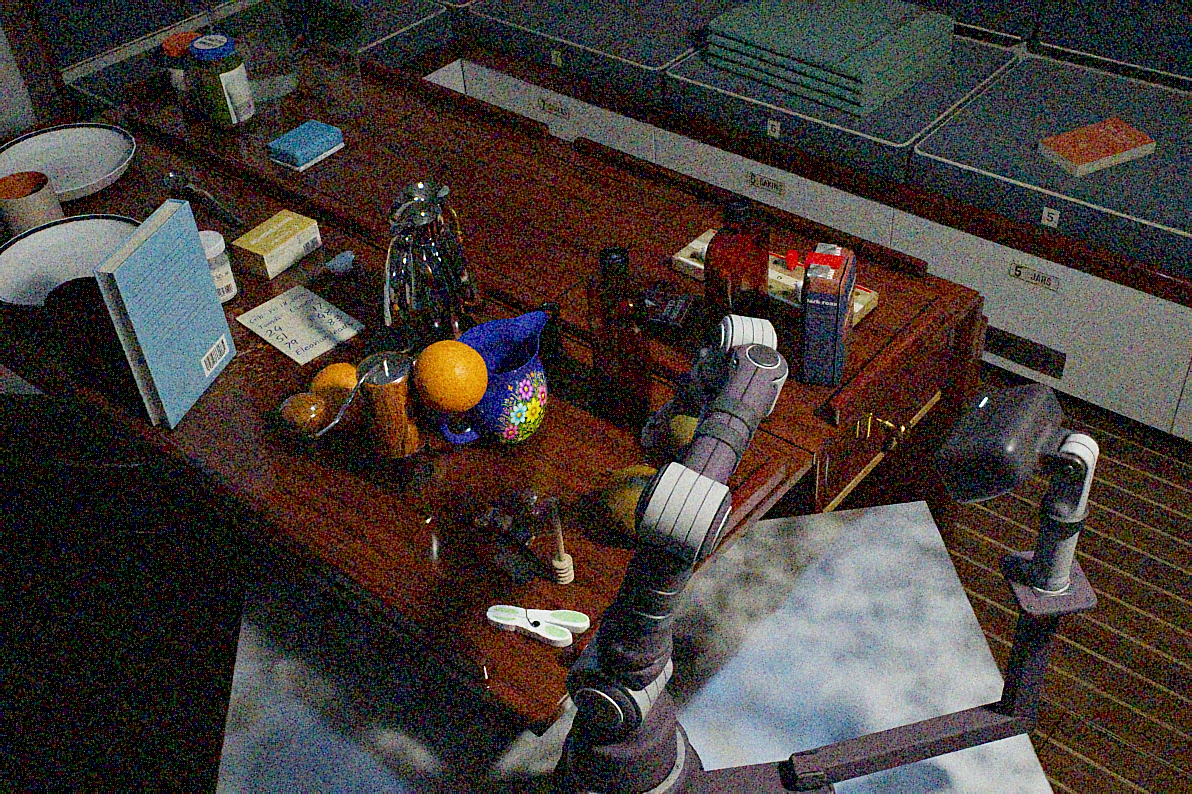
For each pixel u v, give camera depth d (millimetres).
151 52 2982
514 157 1949
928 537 1454
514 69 3049
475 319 1554
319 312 1652
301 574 2313
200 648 2193
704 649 1347
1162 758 1933
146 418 1510
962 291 1621
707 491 871
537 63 3014
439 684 1330
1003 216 2400
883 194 2528
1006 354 2541
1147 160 2386
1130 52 2624
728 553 1451
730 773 1087
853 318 1558
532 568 1292
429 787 1236
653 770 1034
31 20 2754
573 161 1930
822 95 2611
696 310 1620
